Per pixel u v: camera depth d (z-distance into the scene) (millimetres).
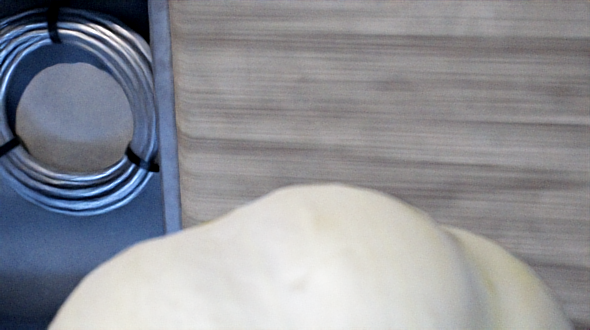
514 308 77
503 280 79
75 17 820
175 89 145
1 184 914
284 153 144
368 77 138
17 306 953
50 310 948
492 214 141
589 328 144
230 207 148
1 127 869
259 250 74
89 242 917
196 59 142
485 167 139
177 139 148
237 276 73
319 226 74
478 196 141
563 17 131
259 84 141
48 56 865
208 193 148
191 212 150
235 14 138
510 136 137
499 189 140
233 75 141
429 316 71
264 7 137
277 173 145
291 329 70
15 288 947
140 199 893
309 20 137
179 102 145
